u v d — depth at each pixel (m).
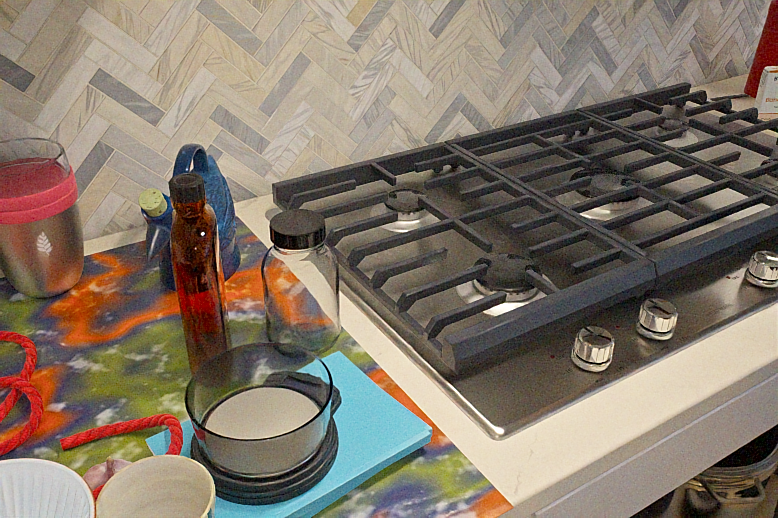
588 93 1.406
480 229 1.022
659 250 0.980
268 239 1.006
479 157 1.231
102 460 0.664
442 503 0.629
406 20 1.110
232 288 0.902
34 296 0.868
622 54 1.408
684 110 1.437
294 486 0.596
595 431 0.705
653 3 1.390
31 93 0.873
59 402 0.727
